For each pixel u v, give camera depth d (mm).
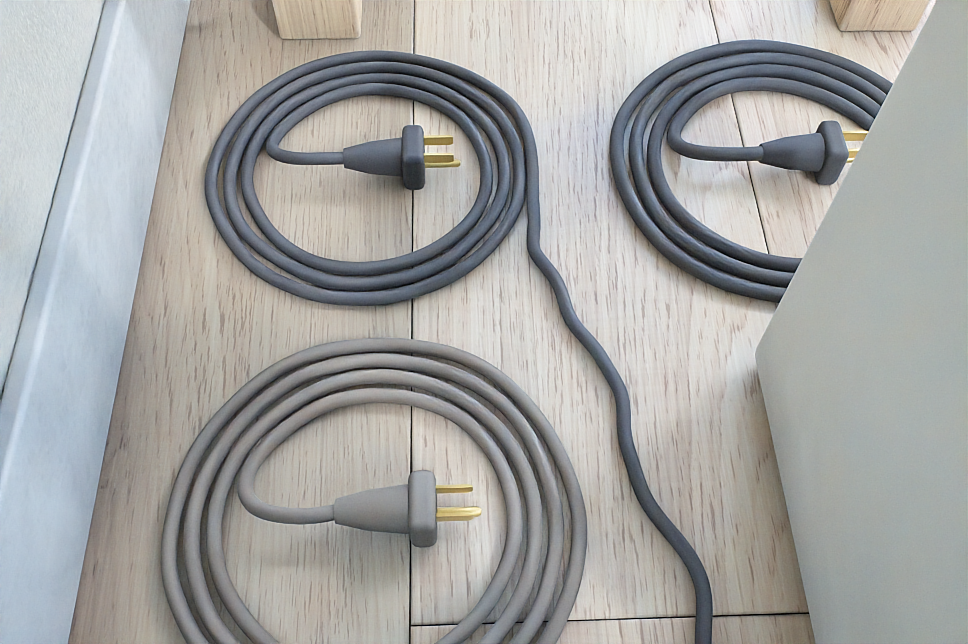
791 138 518
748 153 515
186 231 508
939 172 280
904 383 305
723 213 519
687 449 445
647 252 505
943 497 282
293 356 460
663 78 566
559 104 560
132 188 484
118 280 461
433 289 485
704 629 391
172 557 408
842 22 590
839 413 358
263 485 433
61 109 425
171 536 413
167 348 470
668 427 451
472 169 533
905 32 597
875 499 329
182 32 581
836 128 517
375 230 510
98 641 396
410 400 450
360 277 487
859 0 574
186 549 410
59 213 407
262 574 411
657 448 445
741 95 566
